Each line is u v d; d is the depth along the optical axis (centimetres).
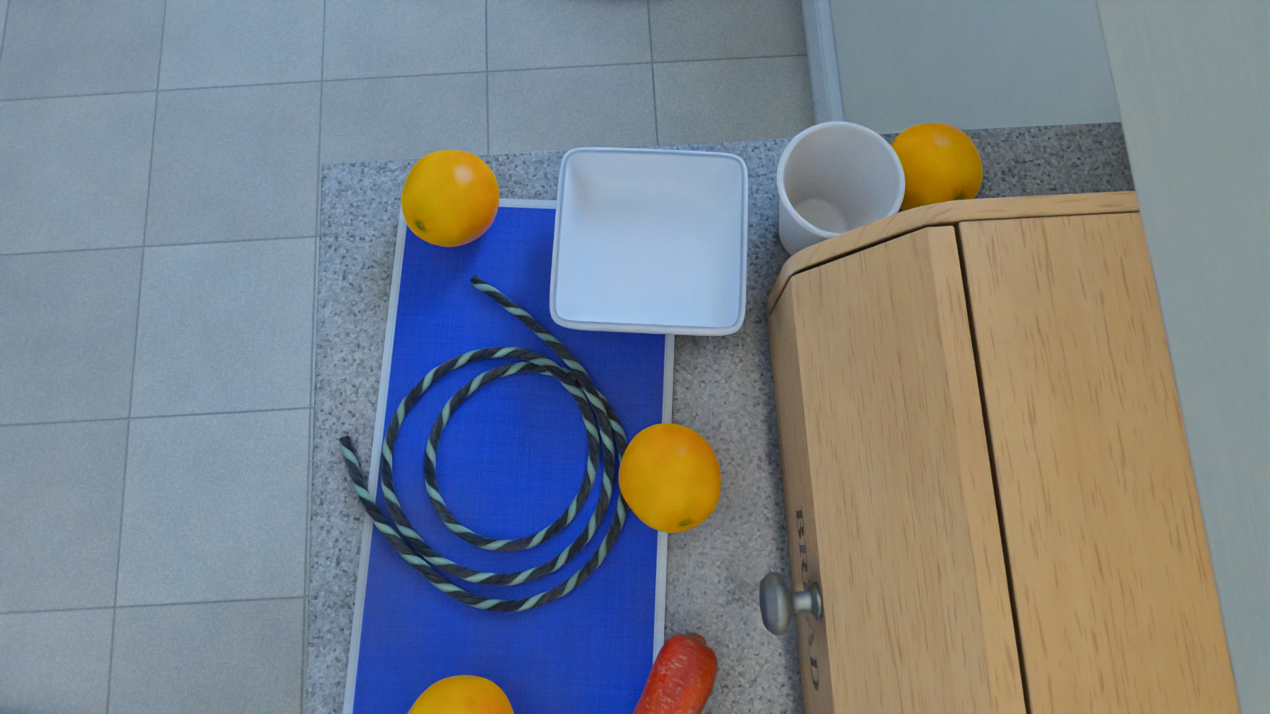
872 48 128.0
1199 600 37.9
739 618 53.9
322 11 167.2
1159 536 38.5
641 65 164.5
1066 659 37.3
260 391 149.6
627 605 53.8
